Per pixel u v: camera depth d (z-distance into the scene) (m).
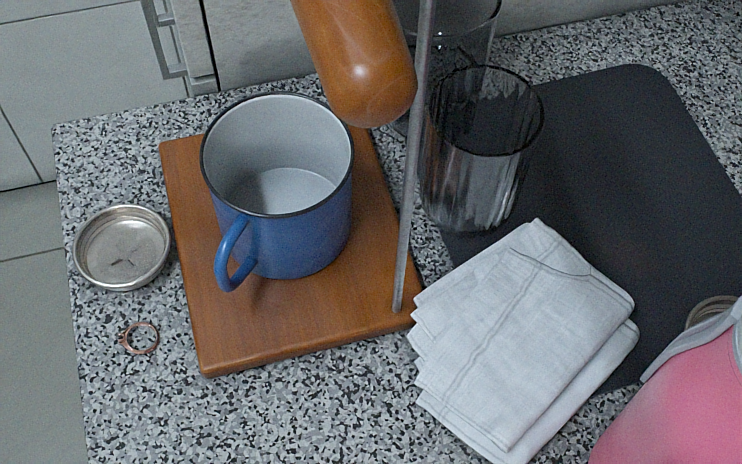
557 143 0.587
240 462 0.472
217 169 0.500
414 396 0.494
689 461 0.346
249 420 0.484
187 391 0.491
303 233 0.469
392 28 0.162
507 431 0.464
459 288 0.513
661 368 0.369
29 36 1.295
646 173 0.577
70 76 1.388
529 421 0.467
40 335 1.444
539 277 0.514
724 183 0.575
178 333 0.509
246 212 0.446
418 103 0.336
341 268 0.520
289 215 0.446
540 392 0.472
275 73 0.610
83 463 1.337
